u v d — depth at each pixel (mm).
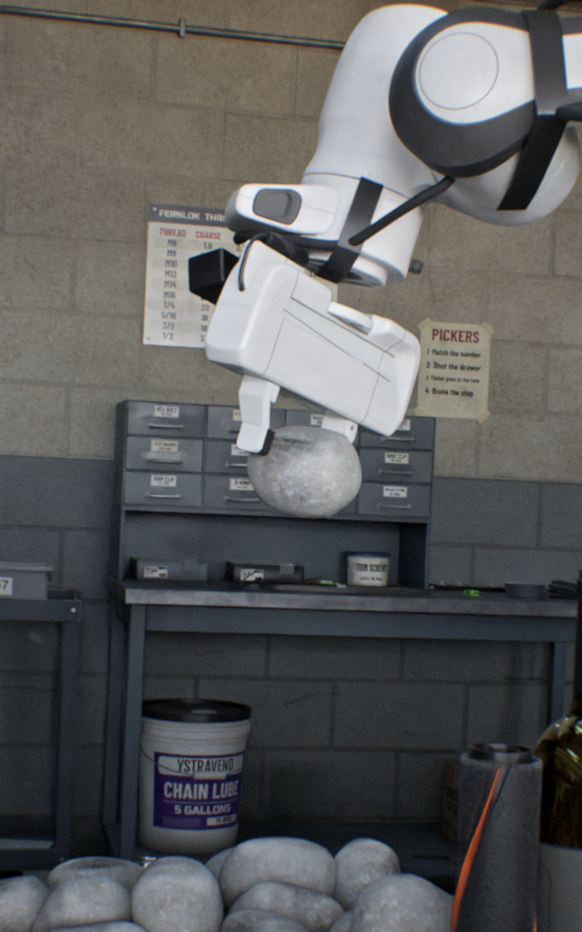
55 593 4474
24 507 4524
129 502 4278
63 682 4090
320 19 4684
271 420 4355
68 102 4538
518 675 4834
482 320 4798
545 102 947
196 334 4615
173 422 4299
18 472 4520
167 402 4297
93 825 4575
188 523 4596
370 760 4742
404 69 985
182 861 1043
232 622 4088
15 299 4513
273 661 4676
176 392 4611
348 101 1079
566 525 4859
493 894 842
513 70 958
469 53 962
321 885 1150
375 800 4746
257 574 4414
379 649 4743
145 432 4284
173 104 4600
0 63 4498
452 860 4259
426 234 4758
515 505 4825
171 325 4599
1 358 4507
